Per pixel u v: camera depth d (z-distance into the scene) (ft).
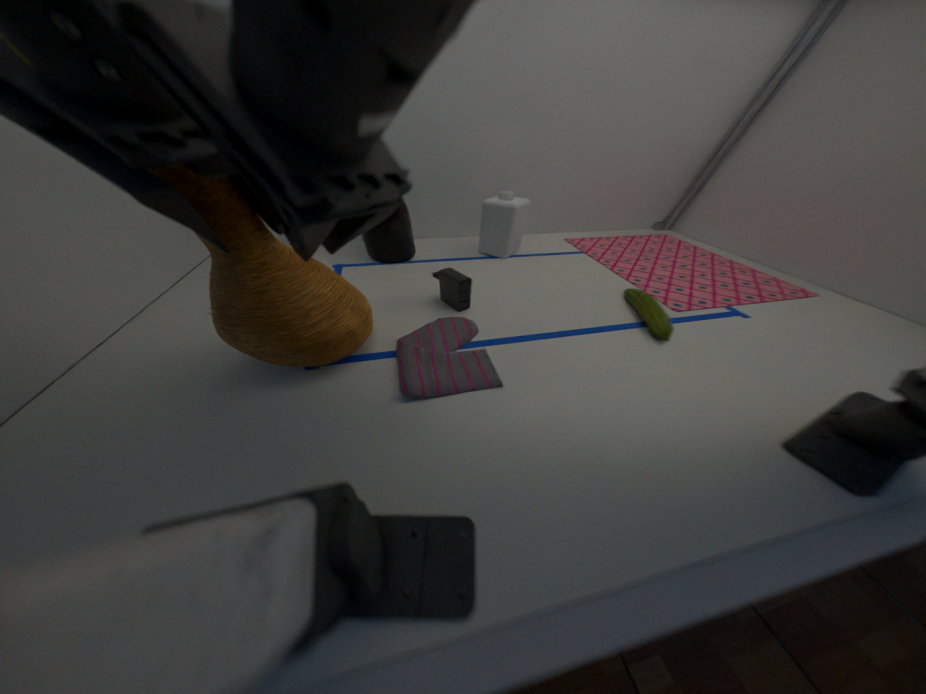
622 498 0.776
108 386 1.044
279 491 0.767
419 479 0.803
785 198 1.973
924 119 1.412
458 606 0.574
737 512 0.755
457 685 0.516
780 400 1.076
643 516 0.742
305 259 0.636
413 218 2.275
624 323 1.471
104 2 0.273
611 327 1.437
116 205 1.428
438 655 0.544
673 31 1.582
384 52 0.268
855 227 1.695
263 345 0.883
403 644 0.549
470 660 0.540
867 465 0.843
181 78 0.329
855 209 1.681
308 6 0.241
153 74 0.346
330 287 0.925
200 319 1.399
